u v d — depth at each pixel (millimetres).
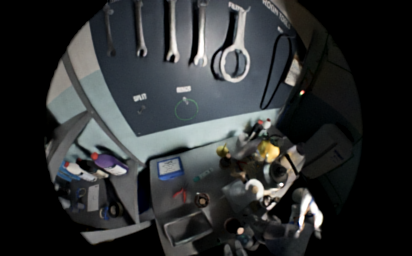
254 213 328
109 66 139
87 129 215
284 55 303
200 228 284
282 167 353
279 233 127
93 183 264
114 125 288
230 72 320
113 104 234
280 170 352
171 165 473
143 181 694
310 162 845
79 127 119
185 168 539
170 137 493
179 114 385
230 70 313
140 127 343
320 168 662
